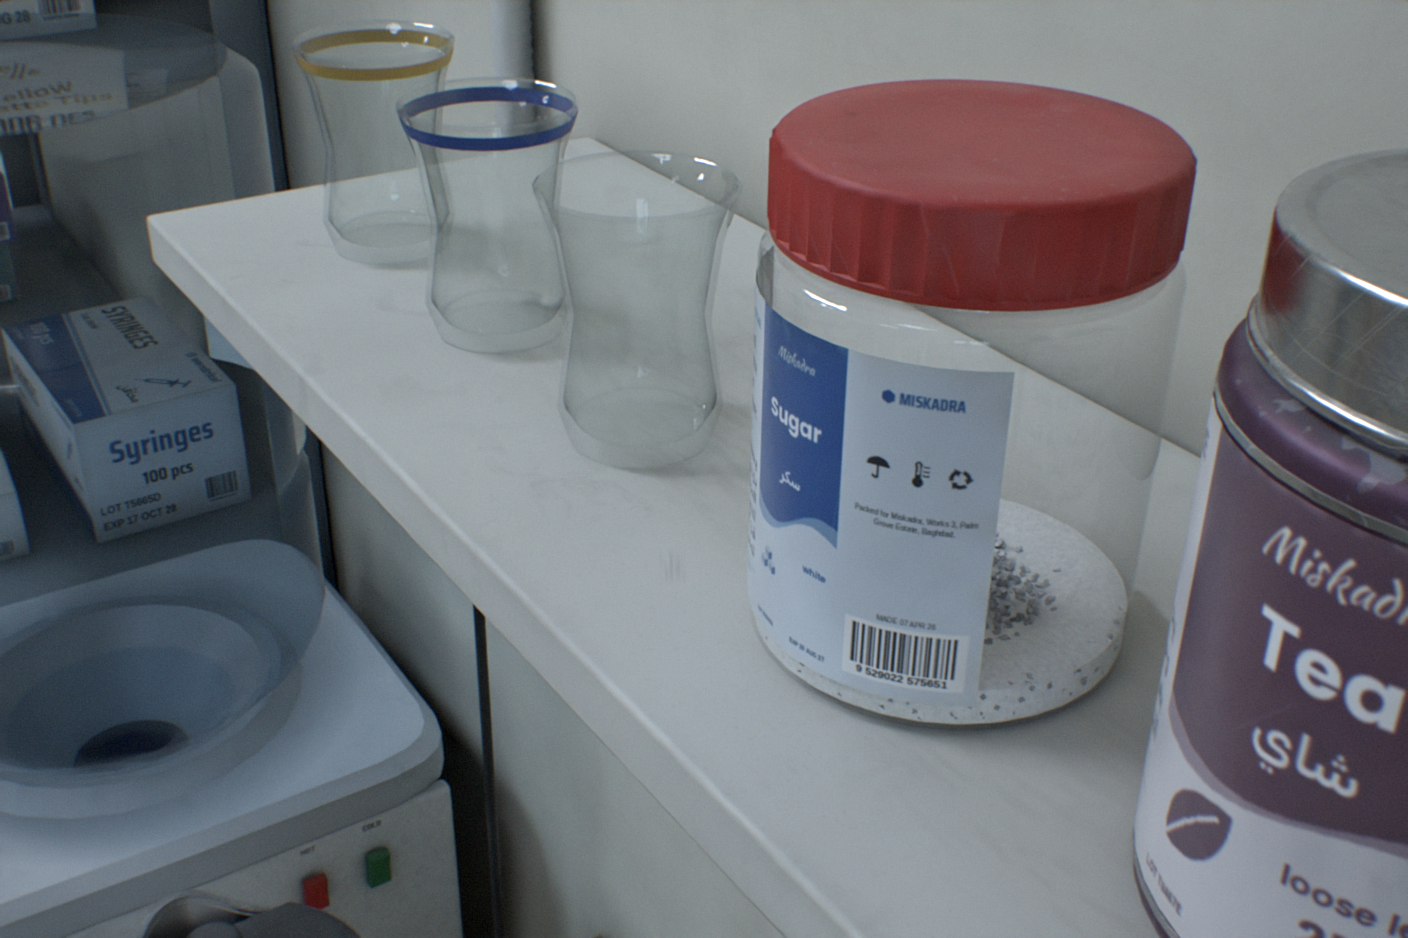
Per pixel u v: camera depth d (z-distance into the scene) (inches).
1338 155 15.60
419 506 17.16
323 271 22.51
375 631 47.76
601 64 27.38
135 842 34.93
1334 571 9.05
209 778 36.73
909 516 12.55
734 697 13.99
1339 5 15.17
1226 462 9.84
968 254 11.51
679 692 14.04
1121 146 12.56
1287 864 9.97
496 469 17.54
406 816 38.08
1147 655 14.62
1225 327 17.35
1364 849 9.53
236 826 35.62
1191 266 17.53
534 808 40.00
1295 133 15.95
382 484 18.03
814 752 13.34
